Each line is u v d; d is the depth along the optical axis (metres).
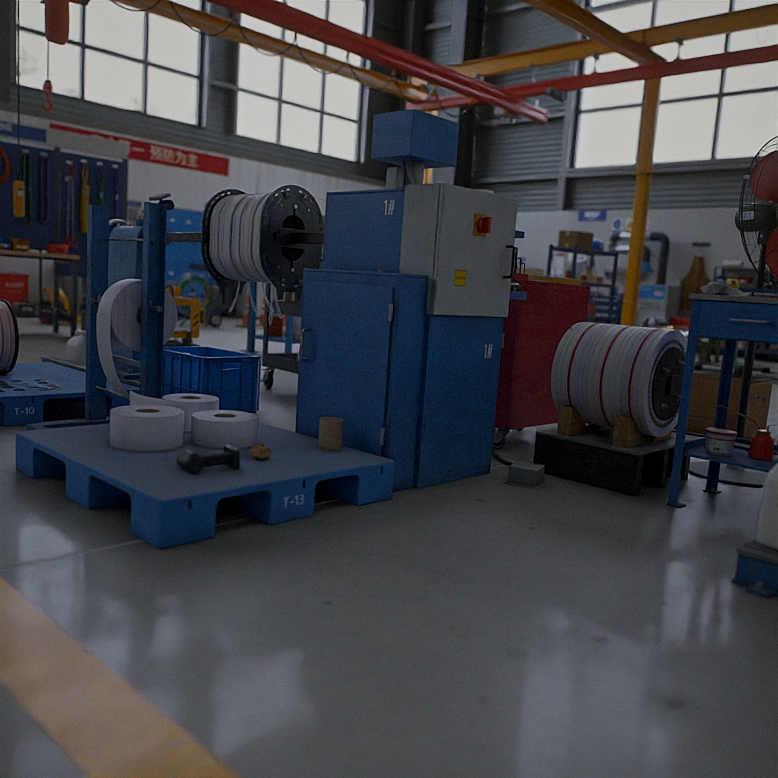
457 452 3.030
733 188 12.595
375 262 2.976
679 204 13.222
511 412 3.644
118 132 12.206
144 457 2.509
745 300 2.654
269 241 3.563
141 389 3.141
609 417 3.150
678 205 13.219
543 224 14.875
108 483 2.404
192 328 7.668
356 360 2.848
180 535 2.111
